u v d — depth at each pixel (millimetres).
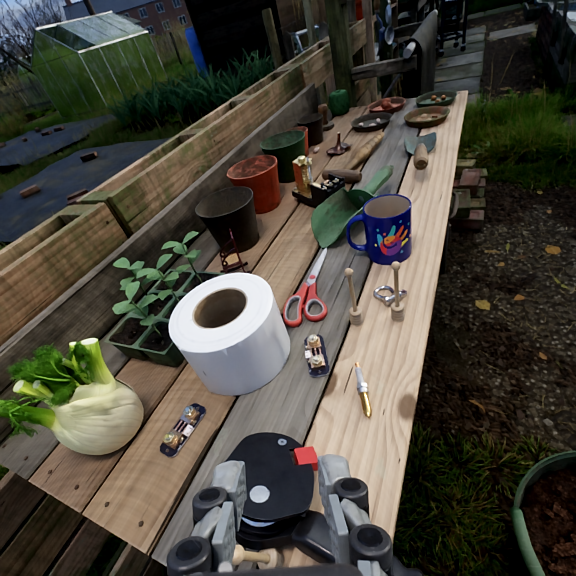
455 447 1104
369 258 646
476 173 2082
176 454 445
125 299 700
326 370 483
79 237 674
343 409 438
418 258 617
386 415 420
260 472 361
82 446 425
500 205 1998
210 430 459
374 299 570
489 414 1155
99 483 443
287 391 476
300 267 683
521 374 1230
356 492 126
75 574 737
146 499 411
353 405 439
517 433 1093
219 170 925
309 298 591
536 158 2247
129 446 472
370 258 641
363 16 2877
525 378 1216
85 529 748
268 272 695
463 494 1005
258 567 345
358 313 522
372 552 98
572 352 1246
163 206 855
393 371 464
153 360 585
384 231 574
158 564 963
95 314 644
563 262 1569
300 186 866
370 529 107
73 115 9411
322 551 307
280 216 856
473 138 2630
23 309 598
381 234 581
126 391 459
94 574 988
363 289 596
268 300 466
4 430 529
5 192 4634
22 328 551
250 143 1044
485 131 2618
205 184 880
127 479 436
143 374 565
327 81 1941
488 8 6903
